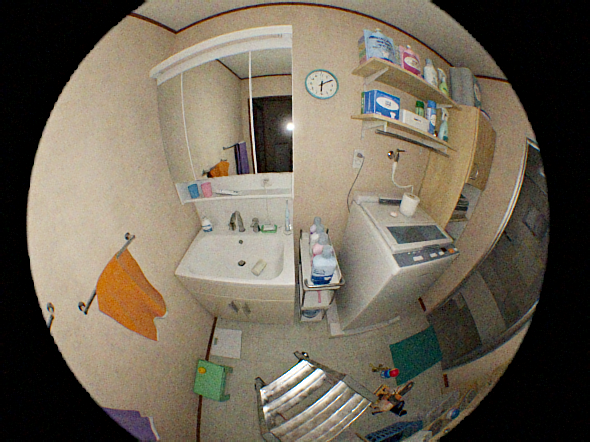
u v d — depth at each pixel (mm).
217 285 751
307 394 411
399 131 678
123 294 297
